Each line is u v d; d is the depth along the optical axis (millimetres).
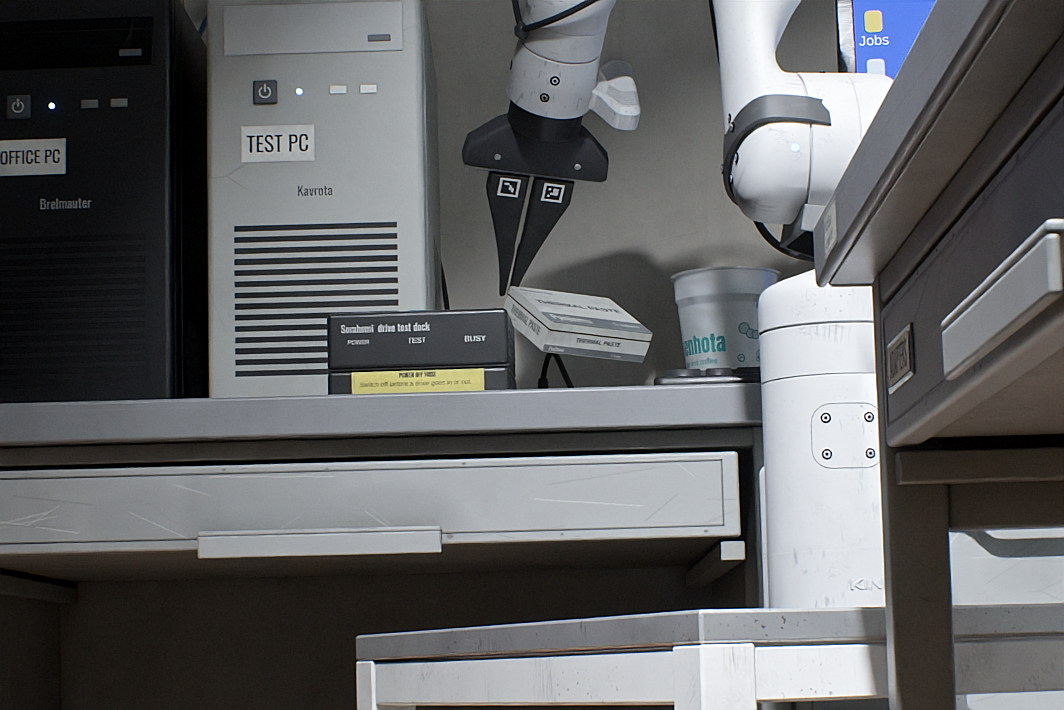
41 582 2202
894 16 2142
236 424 1797
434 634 1441
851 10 2146
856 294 1426
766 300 1455
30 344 1991
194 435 1797
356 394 1800
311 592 2366
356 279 1972
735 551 1807
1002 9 677
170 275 1998
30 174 2009
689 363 2066
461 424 1794
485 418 1794
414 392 1801
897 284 1072
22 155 2011
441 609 2361
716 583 2298
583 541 1812
